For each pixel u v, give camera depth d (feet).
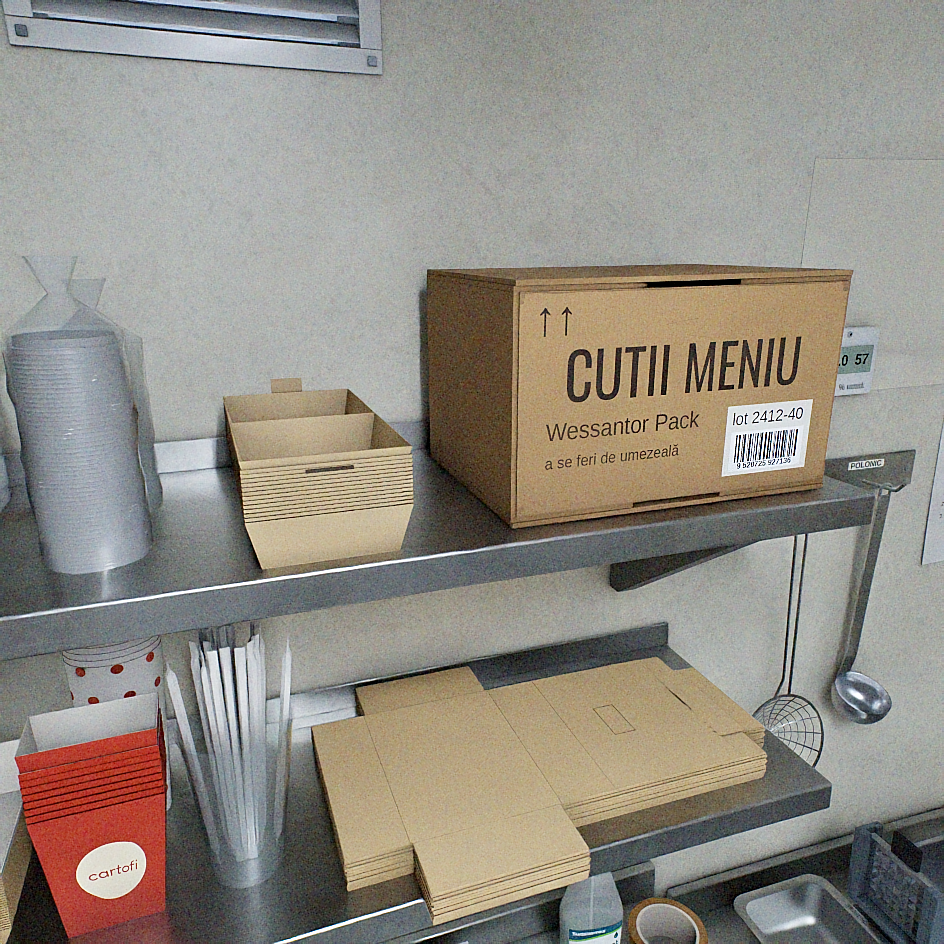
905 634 3.870
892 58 2.944
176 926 2.005
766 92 2.809
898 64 2.960
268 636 2.739
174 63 2.179
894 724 4.030
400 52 2.364
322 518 1.711
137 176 2.221
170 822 2.352
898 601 3.788
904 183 3.118
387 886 2.113
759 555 3.412
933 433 3.556
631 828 2.313
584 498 1.994
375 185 2.443
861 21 2.859
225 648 1.938
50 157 2.143
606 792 2.315
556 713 2.691
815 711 3.573
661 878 3.762
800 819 3.988
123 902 1.999
